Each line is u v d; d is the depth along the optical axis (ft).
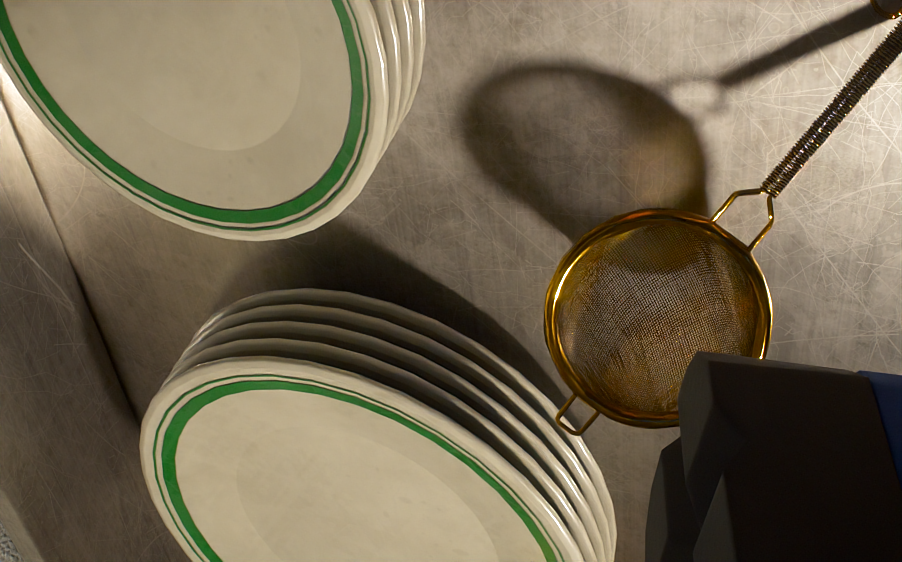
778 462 0.184
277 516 1.920
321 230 1.678
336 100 1.281
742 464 0.183
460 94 1.425
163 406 1.754
